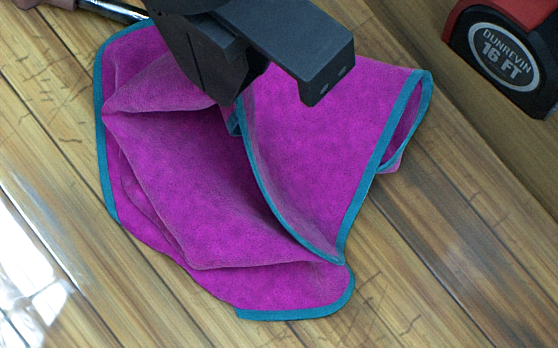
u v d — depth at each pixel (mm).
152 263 672
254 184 672
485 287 670
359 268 672
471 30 710
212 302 667
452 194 683
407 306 667
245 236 642
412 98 685
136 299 667
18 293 668
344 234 674
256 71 590
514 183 685
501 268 672
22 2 701
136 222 673
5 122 693
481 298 668
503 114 733
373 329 664
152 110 636
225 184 661
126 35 693
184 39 560
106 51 694
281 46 488
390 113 669
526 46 681
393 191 683
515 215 680
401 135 686
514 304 667
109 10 699
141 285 669
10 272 671
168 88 620
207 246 644
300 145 679
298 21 490
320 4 712
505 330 664
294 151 679
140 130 662
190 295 668
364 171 671
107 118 660
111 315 665
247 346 661
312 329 663
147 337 662
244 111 606
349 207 676
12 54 703
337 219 676
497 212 681
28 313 665
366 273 671
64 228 677
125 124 662
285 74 684
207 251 645
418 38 745
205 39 514
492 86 737
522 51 687
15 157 688
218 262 648
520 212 681
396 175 686
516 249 675
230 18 497
